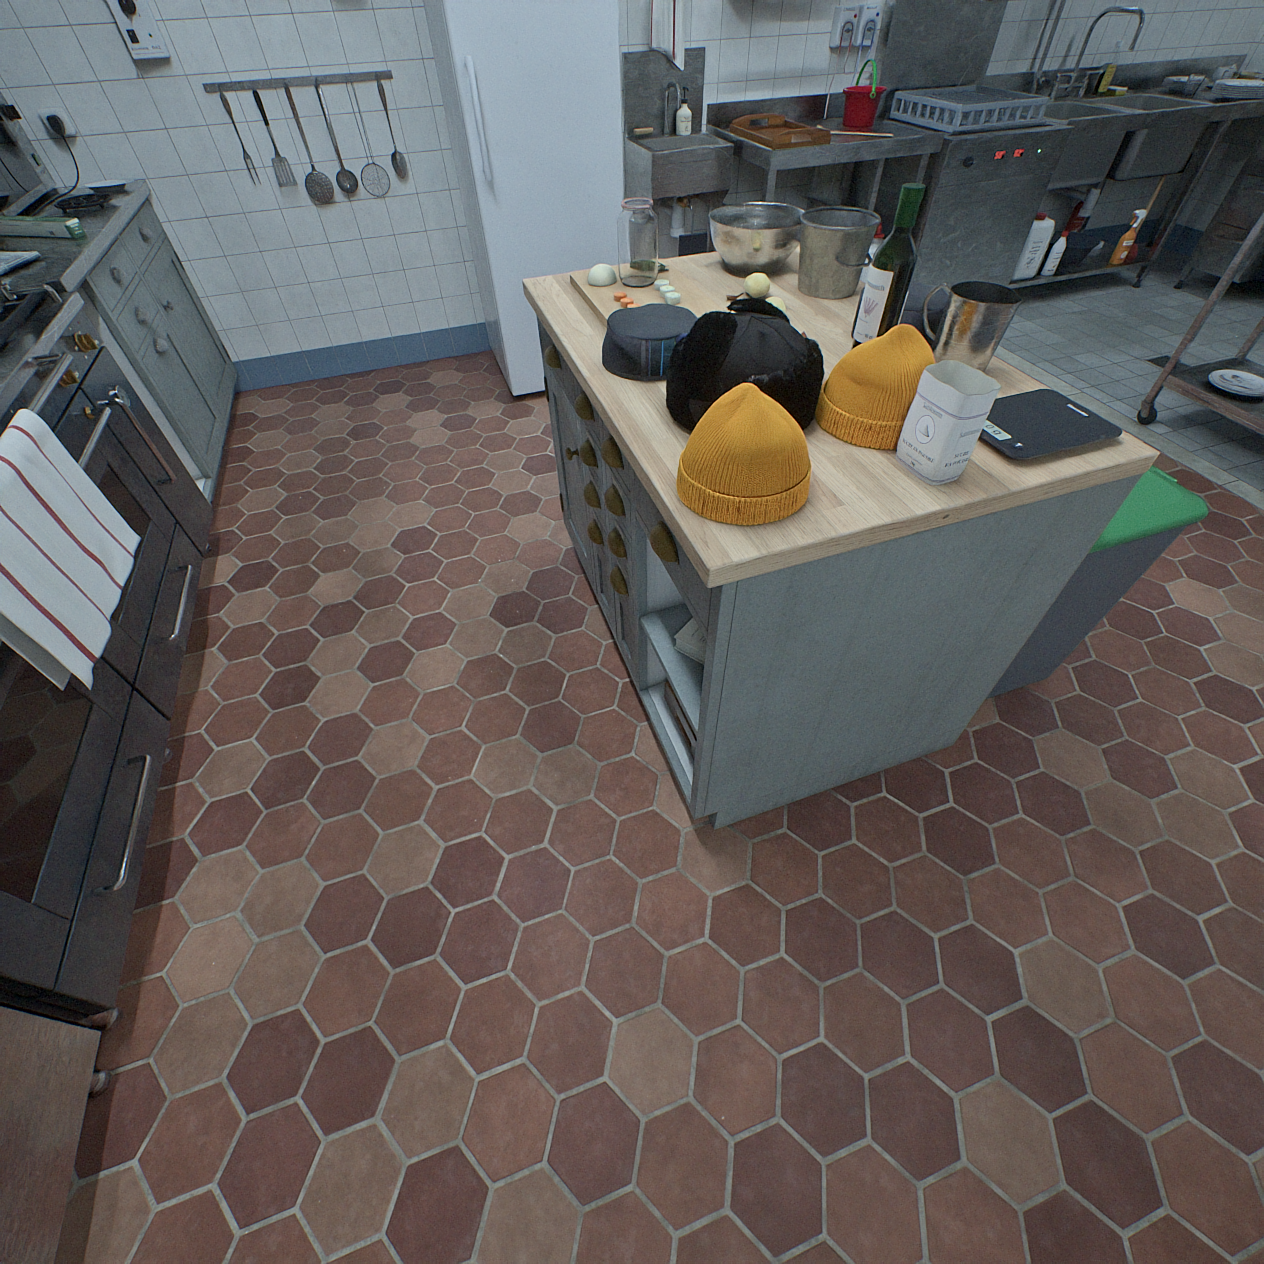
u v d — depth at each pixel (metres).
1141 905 1.357
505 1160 1.093
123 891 1.258
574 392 1.435
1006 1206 1.037
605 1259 1.006
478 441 2.748
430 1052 1.205
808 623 0.988
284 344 3.046
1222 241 3.473
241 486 2.553
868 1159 1.082
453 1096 1.157
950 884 1.398
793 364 0.959
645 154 2.726
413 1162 1.095
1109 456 0.964
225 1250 1.023
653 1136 1.111
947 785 1.565
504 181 2.329
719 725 1.131
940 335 1.120
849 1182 1.062
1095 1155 1.077
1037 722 1.684
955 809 1.519
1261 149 3.219
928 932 1.332
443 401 3.008
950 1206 1.038
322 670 1.871
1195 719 1.678
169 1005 1.270
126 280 2.112
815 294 1.429
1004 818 1.501
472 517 2.373
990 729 1.673
